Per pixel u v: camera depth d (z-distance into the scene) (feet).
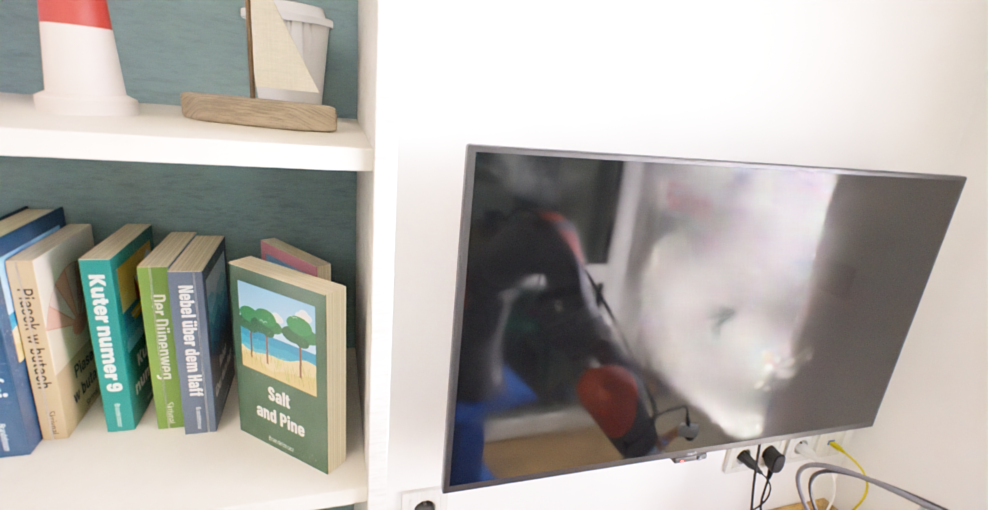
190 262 1.683
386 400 1.531
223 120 1.504
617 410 2.652
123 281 1.692
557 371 2.449
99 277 1.595
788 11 2.627
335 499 1.618
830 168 2.561
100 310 1.627
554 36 2.306
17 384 1.566
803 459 3.891
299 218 2.202
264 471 1.661
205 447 1.738
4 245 1.508
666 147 2.670
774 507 4.033
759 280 2.657
